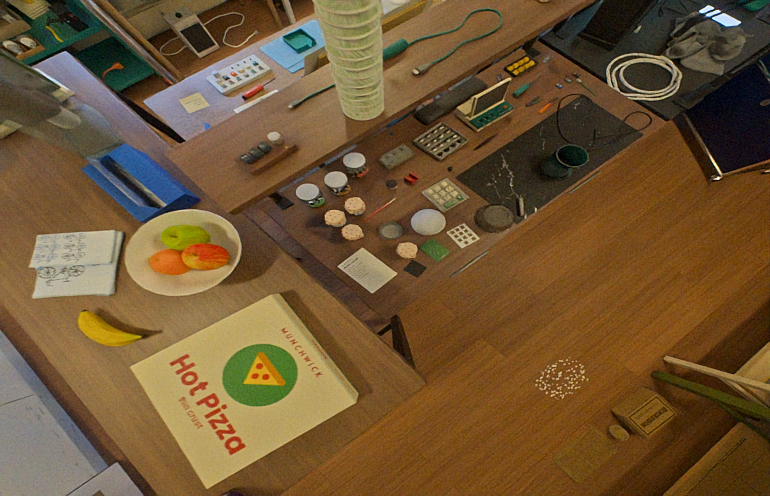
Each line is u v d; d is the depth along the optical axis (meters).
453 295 1.475
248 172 0.451
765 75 1.288
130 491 1.199
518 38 0.514
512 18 0.525
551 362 1.398
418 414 1.343
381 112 0.475
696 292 1.479
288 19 1.907
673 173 1.640
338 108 0.479
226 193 0.442
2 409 1.150
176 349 0.516
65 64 0.716
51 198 0.630
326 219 0.708
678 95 0.876
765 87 1.303
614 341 1.422
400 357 0.560
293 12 1.921
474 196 0.801
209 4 1.860
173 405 0.495
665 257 1.523
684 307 1.461
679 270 1.507
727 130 1.472
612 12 0.832
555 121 0.858
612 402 1.356
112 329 0.545
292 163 0.455
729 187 1.620
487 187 0.807
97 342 0.558
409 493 1.268
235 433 0.484
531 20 0.524
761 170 1.552
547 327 1.437
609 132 0.849
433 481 1.279
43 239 0.591
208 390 0.500
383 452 1.306
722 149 1.512
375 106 0.449
